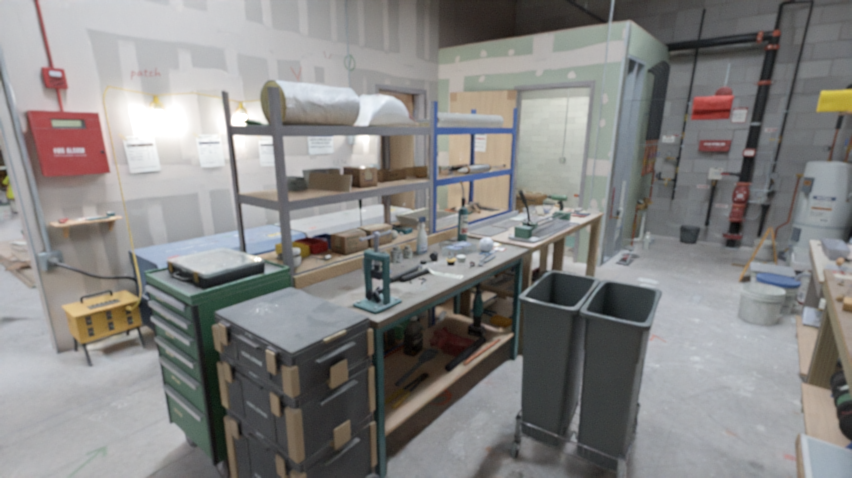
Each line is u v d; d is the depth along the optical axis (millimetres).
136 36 3299
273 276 2042
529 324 2032
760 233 5989
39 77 2924
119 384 2857
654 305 1930
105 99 3212
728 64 5895
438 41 6058
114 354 3233
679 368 3053
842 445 2075
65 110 3049
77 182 3162
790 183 5758
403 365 2659
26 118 2906
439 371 2594
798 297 4205
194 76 3652
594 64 4852
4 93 2812
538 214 3974
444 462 2182
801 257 4706
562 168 7574
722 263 5438
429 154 2965
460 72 5936
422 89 5938
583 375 1955
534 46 5231
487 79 5704
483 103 5637
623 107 5221
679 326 3700
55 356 3213
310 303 1857
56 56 2972
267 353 1510
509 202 4006
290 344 1504
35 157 2969
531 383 2103
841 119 5138
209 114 3795
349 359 1677
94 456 2242
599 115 4906
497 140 5665
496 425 2453
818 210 5185
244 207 4185
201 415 1930
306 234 4001
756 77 5760
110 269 3408
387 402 2283
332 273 2345
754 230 6089
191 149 3724
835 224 5131
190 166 3741
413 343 2734
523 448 2280
